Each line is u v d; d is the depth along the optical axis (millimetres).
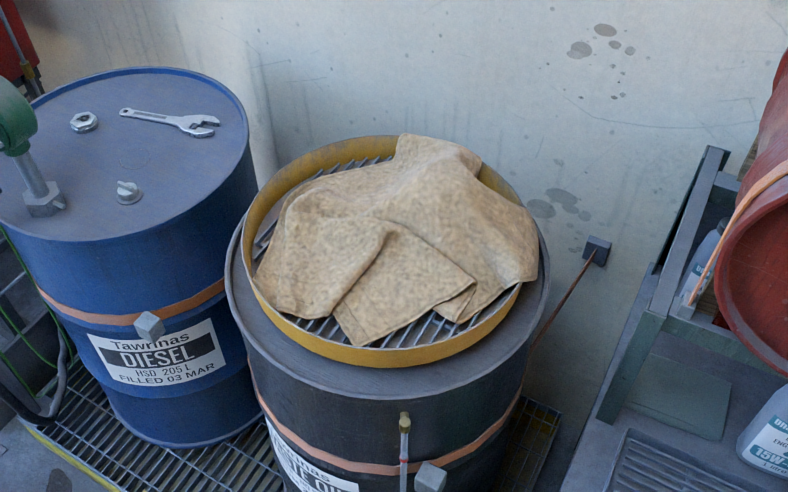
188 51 1842
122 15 1893
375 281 1110
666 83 1190
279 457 1489
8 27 1761
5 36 1862
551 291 1704
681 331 963
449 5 1318
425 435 1123
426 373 1056
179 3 1733
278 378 1111
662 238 1415
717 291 826
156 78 1641
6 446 2105
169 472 1896
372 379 1054
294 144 1865
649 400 1192
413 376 1054
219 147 1453
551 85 1315
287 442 1287
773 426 1035
